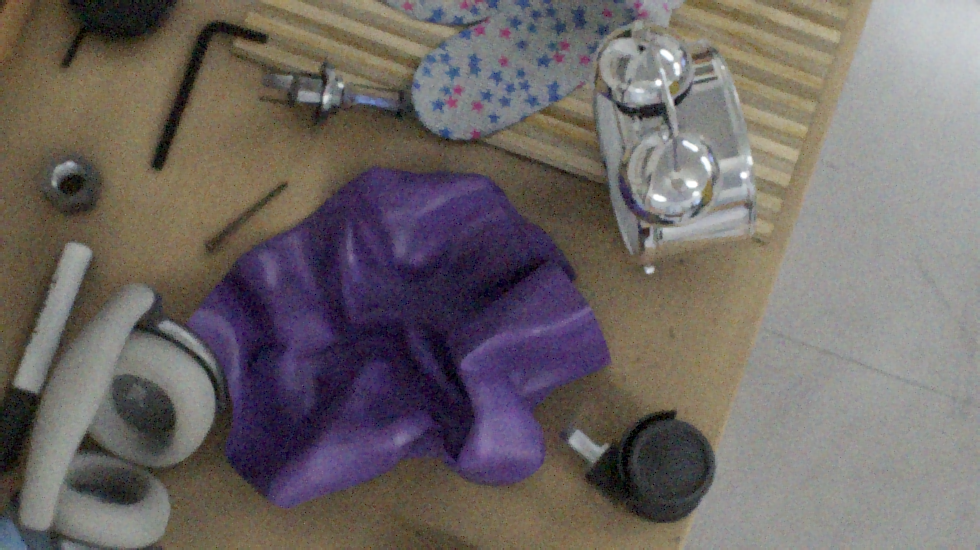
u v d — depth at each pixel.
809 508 1.923
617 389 1.130
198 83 1.180
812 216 2.011
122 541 1.014
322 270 1.141
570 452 1.118
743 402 1.953
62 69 1.181
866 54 2.065
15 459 1.101
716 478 1.930
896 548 1.913
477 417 1.047
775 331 1.975
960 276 1.995
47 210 1.155
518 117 1.172
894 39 2.071
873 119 2.044
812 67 1.188
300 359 1.116
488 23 1.188
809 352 1.969
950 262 1.999
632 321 1.142
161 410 1.076
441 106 1.172
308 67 1.182
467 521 1.106
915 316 1.982
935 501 1.927
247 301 1.129
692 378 1.132
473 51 1.184
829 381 1.961
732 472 1.932
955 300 1.988
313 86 1.144
